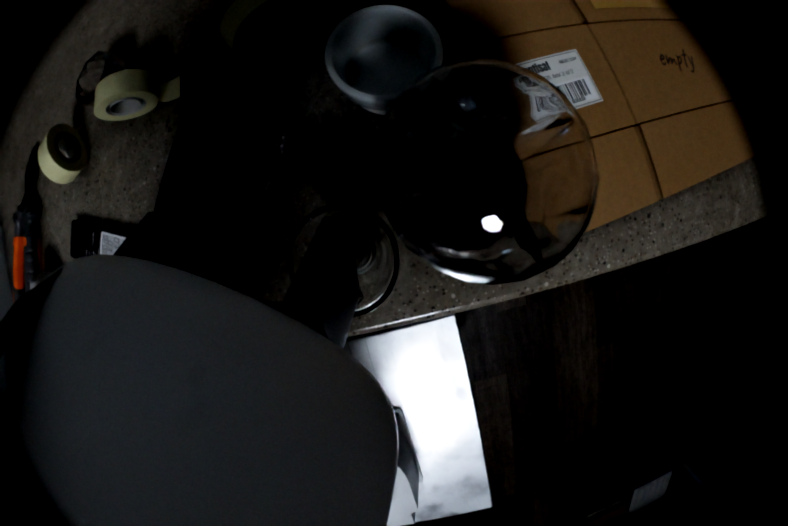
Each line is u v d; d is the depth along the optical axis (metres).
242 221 0.196
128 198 0.240
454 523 1.285
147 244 0.065
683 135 0.176
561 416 1.156
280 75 0.213
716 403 1.055
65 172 0.208
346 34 0.172
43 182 0.253
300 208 0.225
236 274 0.207
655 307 1.050
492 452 1.208
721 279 0.982
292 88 0.213
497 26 0.185
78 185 0.246
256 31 0.193
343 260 0.060
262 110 0.178
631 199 0.191
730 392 1.035
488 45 0.188
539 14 0.178
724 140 0.167
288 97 0.215
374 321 0.231
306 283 0.050
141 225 0.065
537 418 1.167
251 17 0.159
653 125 0.180
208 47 0.214
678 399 1.083
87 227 0.238
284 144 0.206
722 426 1.063
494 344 1.144
